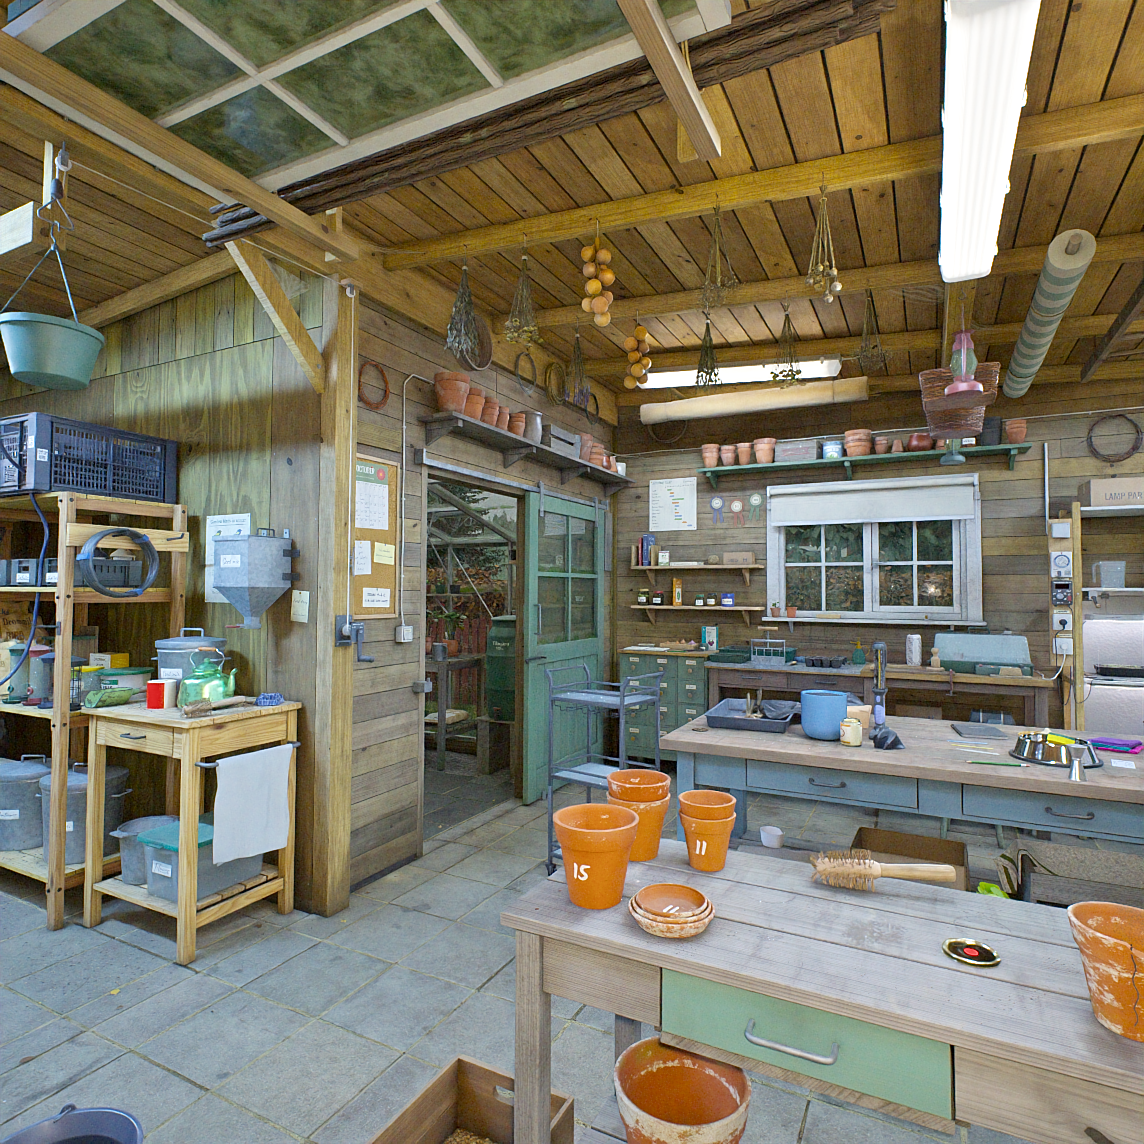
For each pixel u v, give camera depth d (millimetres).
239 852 2553
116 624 3529
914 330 3804
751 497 5068
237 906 2647
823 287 3166
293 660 2941
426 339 3540
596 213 2699
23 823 3015
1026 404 4319
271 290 2678
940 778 2092
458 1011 2188
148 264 3248
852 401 4361
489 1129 1629
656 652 4926
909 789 2178
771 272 3202
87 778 2917
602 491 5419
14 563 2986
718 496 5187
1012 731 2652
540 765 4423
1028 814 2034
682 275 3299
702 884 1255
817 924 1106
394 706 3296
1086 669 4122
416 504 3456
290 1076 1893
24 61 1306
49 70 1343
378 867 3190
